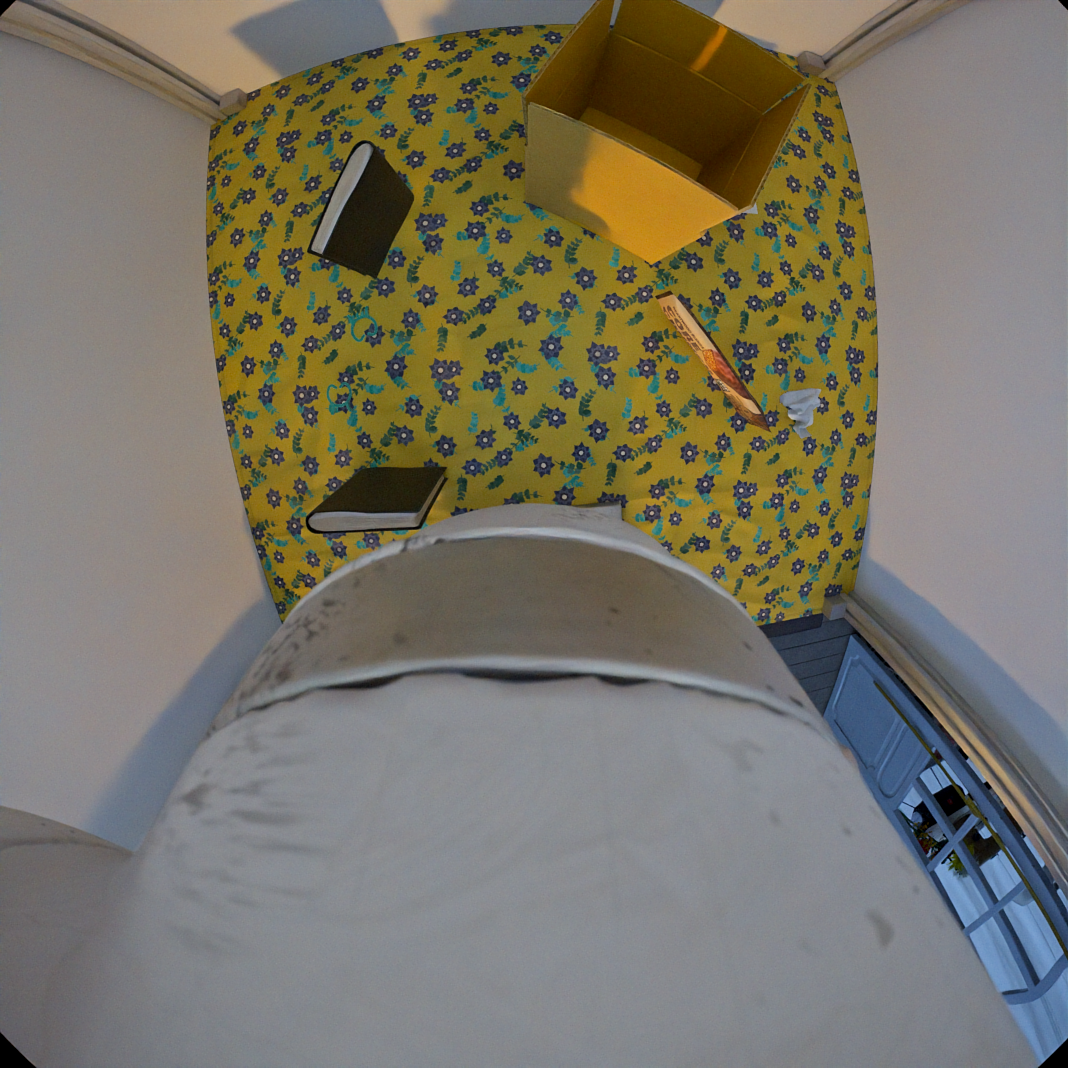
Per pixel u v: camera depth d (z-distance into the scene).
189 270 0.393
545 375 0.502
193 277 0.404
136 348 0.326
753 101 0.250
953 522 0.390
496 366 0.497
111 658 0.279
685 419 0.523
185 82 0.240
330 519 0.394
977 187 0.218
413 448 0.527
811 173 0.402
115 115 0.182
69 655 0.229
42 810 0.146
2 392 0.164
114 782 0.238
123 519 0.319
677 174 0.227
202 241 0.406
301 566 0.578
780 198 0.420
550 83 0.222
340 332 0.475
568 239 0.447
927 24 0.128
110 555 0.298
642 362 0.499
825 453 0.539
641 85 0.301
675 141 0.381
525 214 0.435
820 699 1.688
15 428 0.183
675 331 0.486
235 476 0.526
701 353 0.459
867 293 0.459
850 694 1.525
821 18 0.222
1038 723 0.230
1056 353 0.199
